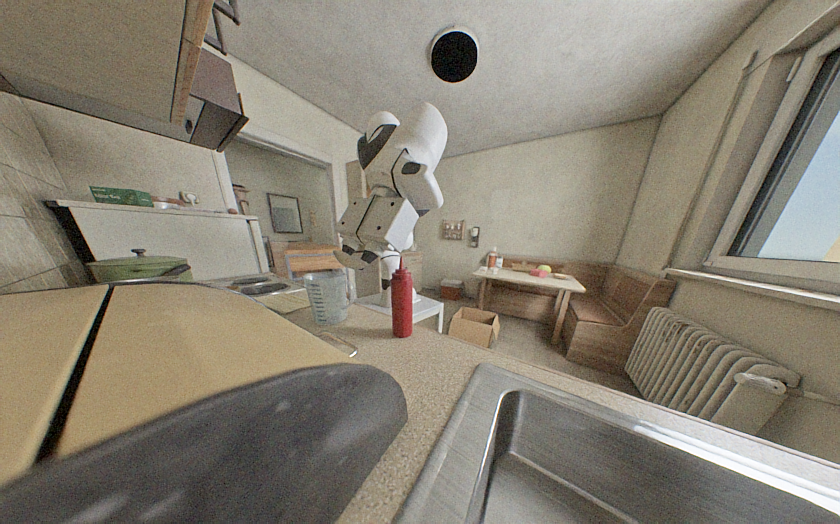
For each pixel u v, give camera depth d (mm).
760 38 911
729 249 998
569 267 2428
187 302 189
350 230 260
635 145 1887
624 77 1381
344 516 152
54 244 534
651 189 1710
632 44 1144
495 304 2710
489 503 262
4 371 76
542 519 246
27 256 409
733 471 189
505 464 311
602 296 2217
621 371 1464
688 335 887
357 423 152
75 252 644
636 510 241
